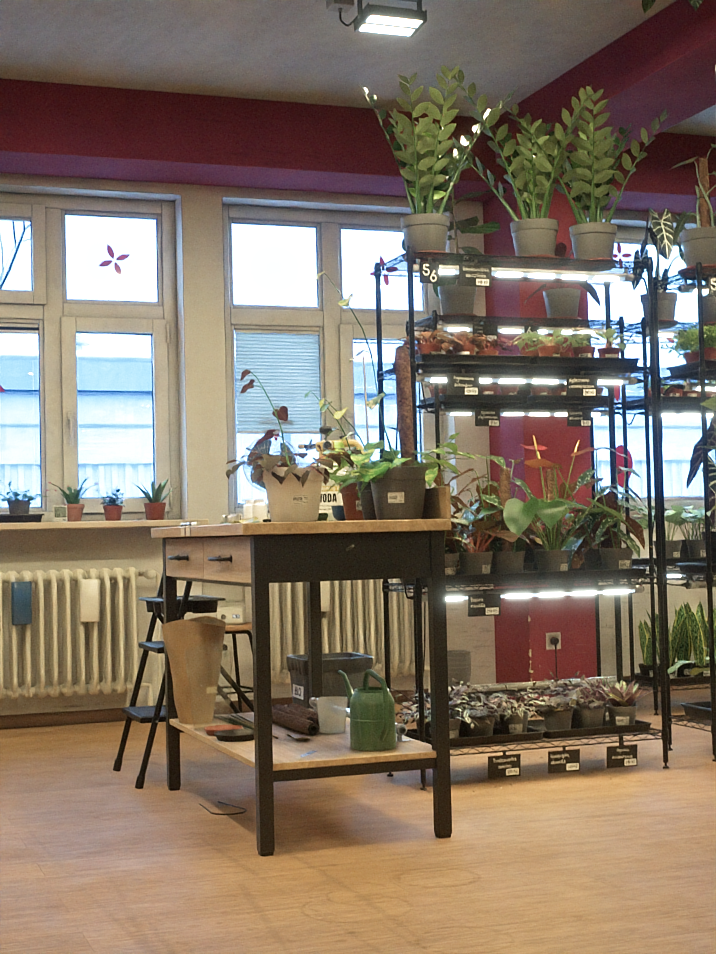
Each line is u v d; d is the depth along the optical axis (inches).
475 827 164.00
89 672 264.74
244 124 265.40
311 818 171.55
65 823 172.16
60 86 254.36
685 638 270.50
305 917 127.04
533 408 266.38
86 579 259.86
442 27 231.18
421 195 198.62
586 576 198.62
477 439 295.62
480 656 293.72
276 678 273.05
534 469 282.15
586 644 284.28
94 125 256.08
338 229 293.86
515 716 195.68
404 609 281.22
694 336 213.11
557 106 258.04
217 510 276.67
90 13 221.30
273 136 267.18
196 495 275.42
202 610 201.65
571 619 283.42
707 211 215.90
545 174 203.41
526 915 125.92
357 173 272.48
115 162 260.07
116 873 145.62
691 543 265.87
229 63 246.18
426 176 196.28
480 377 196.50
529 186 202.65
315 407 290.71
